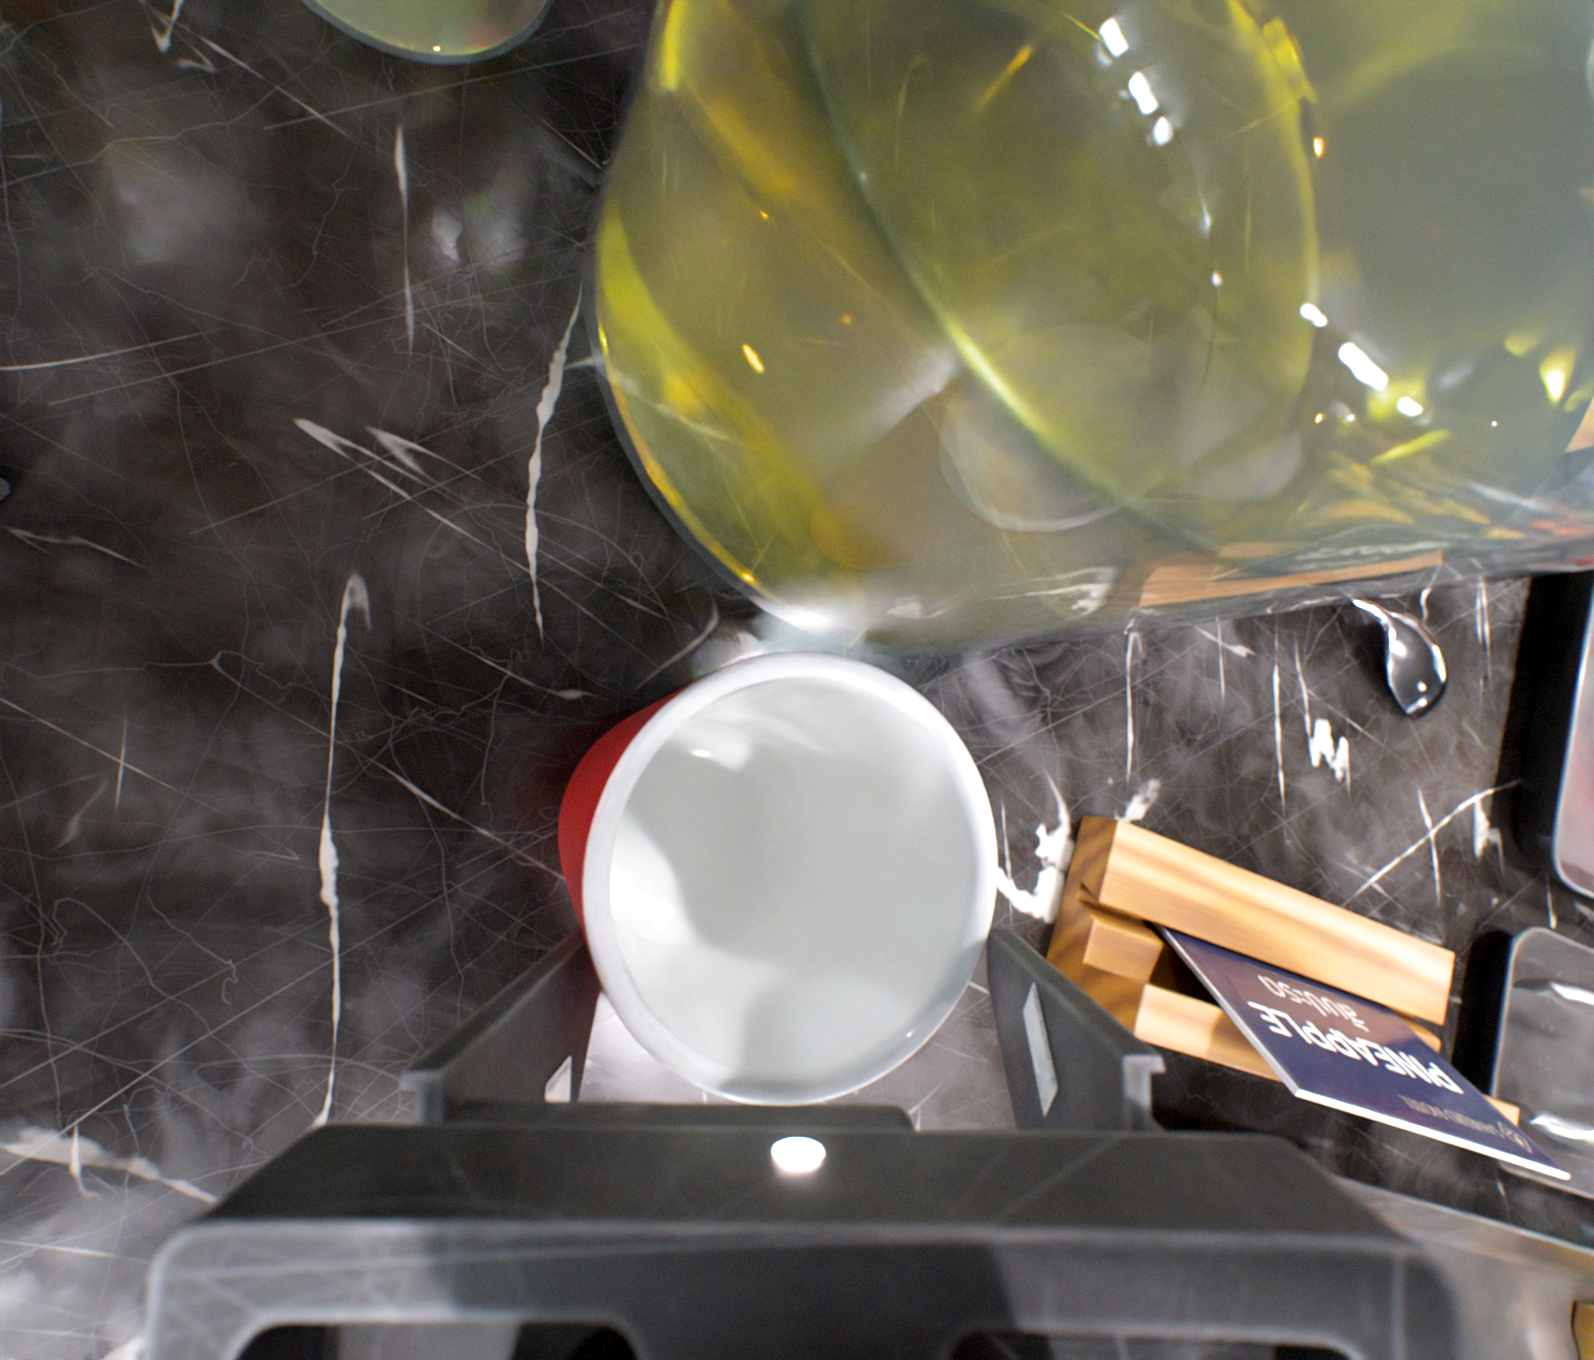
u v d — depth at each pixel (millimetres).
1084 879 277
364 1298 68
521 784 224
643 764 146
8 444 190
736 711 208
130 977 192
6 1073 184
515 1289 68
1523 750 375
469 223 227
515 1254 68
